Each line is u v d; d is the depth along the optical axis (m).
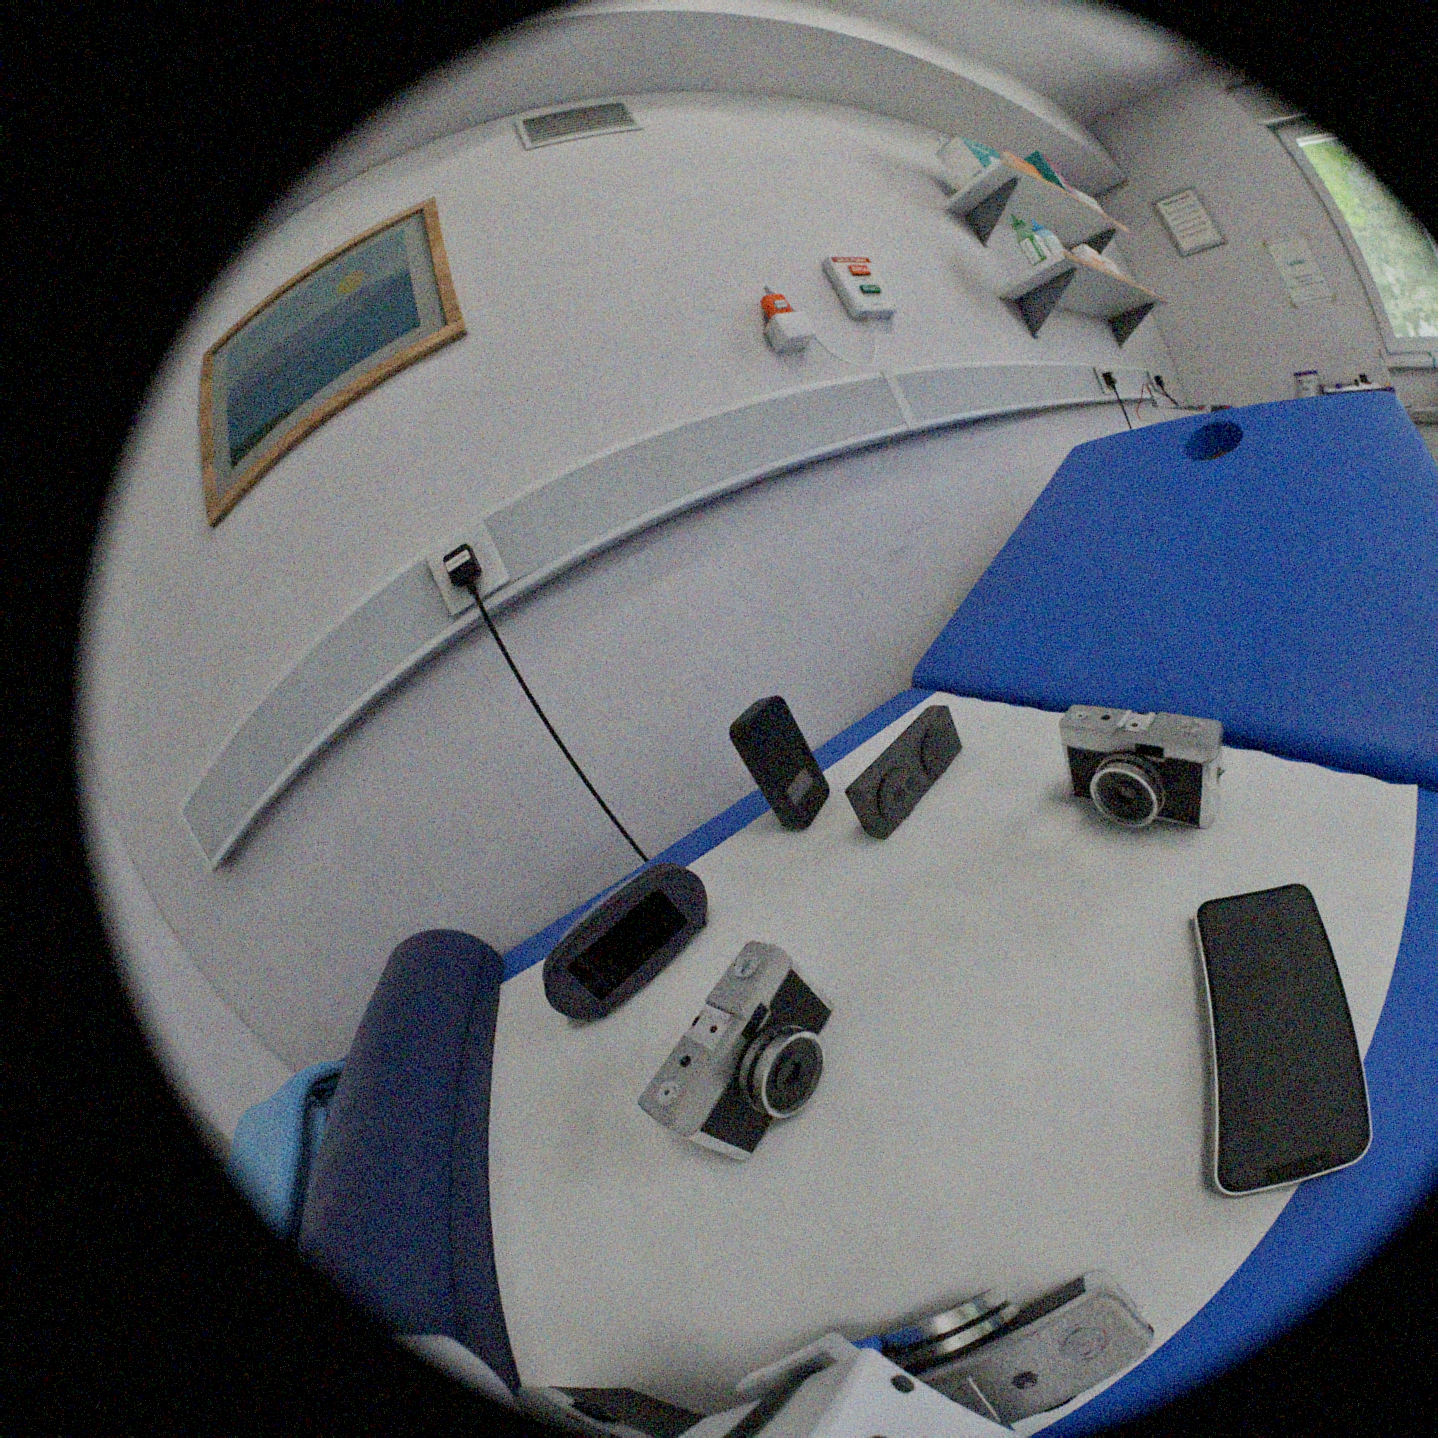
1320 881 0.133
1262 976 0.116
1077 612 0.453
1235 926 0.144
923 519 0.716
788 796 0.391
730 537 0.573
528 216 0.290
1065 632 0.448
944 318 0.670
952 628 0.620
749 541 0.587
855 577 0.673
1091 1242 0.068
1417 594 0.141
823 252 0.532
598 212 0.343
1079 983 0.176
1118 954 0.178
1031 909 0.231
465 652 0.432
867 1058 0.188
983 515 0.779
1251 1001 0.111
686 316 0.470
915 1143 0.137
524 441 0.416
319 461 0.260
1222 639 0.293
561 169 0.270
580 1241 0.103
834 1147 0.147
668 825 0.594
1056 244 0.583
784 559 0.615
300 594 0.287
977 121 0.488
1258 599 0.279
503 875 0.486
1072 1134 0.114
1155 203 0.699
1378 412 0.193
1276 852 0.164
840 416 0.567
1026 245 0.585
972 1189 0.108
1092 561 0.487
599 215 0.346
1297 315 0.614
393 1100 0.131
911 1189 0.117
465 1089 0.187
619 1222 0.117
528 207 0.281
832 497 0.633
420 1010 0.224
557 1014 0.286
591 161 0.287
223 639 0.210
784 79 0.295
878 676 0.720
